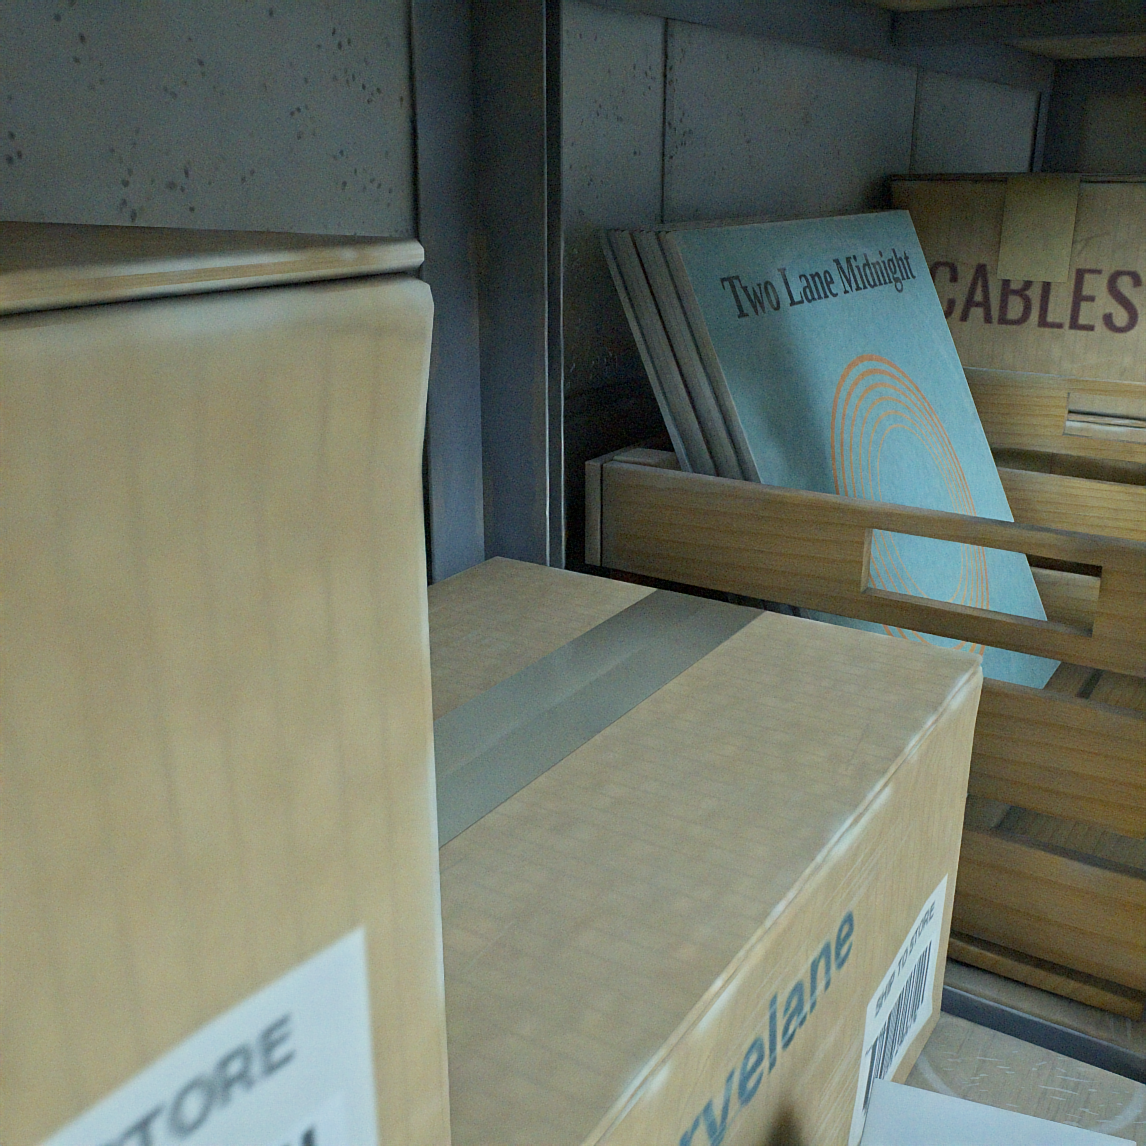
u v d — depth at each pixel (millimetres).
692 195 678
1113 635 443
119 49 366
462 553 551
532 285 509
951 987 510
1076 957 486
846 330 651
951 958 525
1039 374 779
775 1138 317
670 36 632
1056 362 845
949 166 1047
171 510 116
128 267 107
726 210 715
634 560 552
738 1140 292
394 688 146
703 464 550
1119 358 822
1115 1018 487
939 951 462
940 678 415
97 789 115
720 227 564
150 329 109
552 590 501
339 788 142
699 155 676
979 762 486
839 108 826
